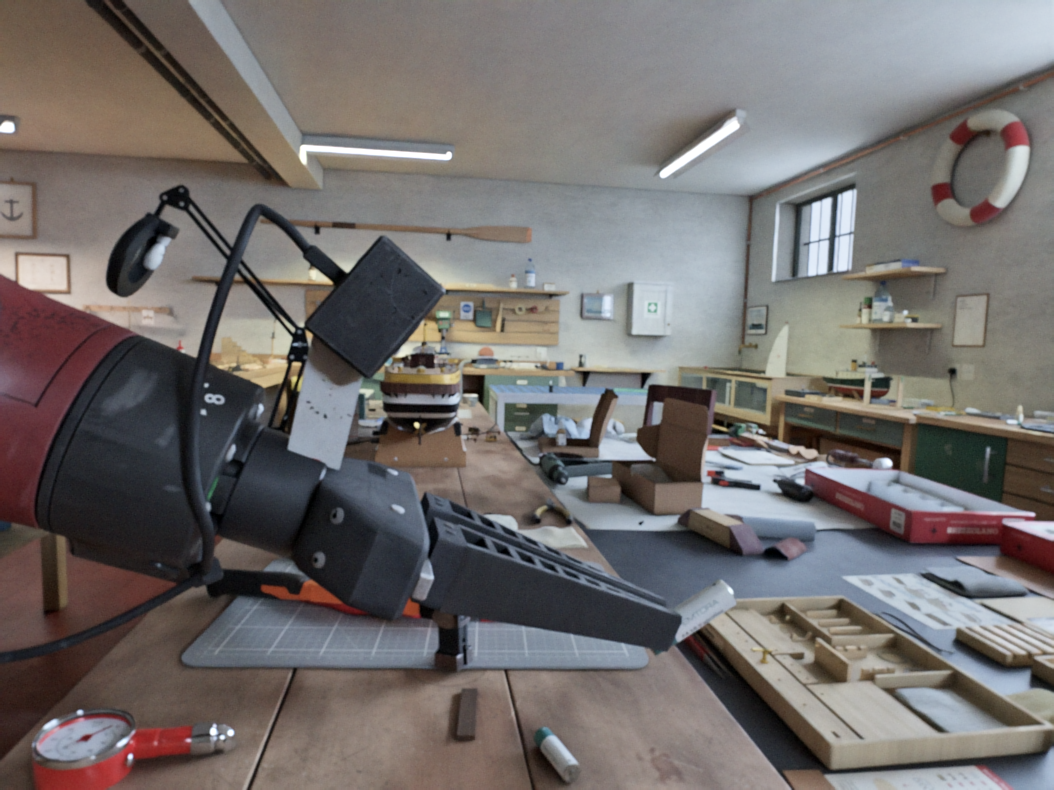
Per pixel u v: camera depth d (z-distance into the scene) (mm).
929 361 3650
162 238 1466
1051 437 2266
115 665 605
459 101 3641
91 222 4987
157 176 5024
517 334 5516
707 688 600
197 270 5128
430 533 278
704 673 667
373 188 5261
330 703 556
